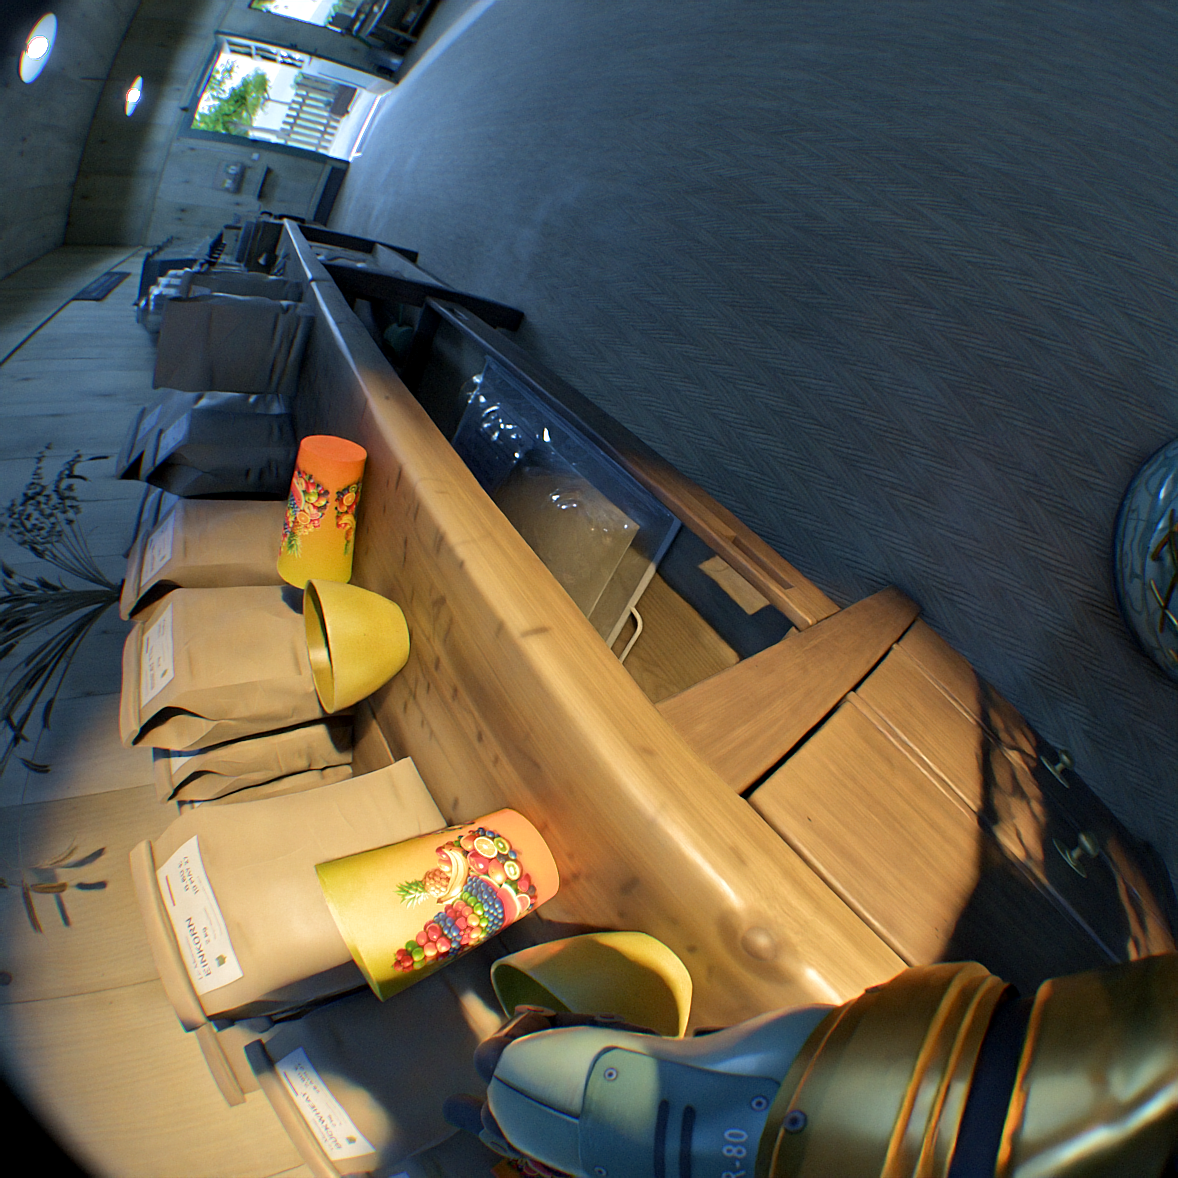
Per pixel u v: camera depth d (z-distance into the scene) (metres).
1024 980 0.186
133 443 0.615
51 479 0.689
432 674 0.324
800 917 0.182
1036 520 0.648
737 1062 0.058
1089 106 0.389
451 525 0.298
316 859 0.254
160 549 0.383
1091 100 0.380
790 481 0.942
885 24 0.593
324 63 2.261
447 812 0.341
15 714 0.342
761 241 0.917
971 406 0.701
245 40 1.484
